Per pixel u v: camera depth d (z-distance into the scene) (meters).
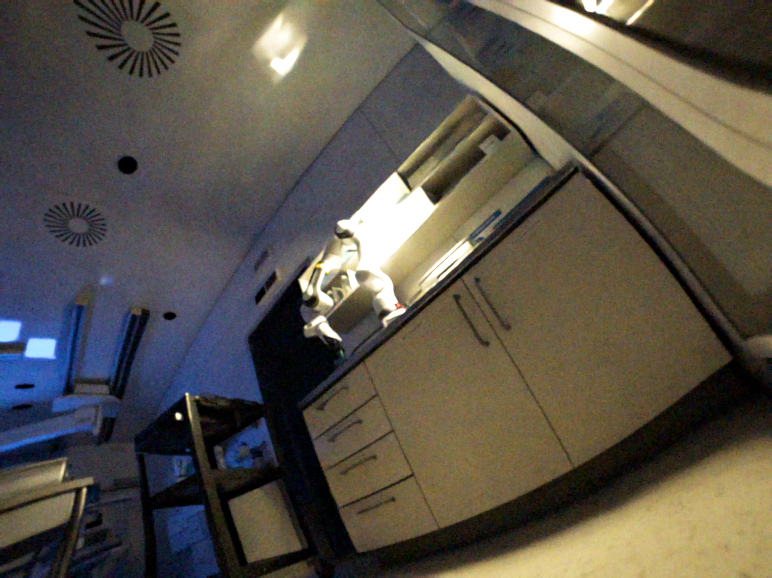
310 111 2.629
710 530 0.358
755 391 0.678
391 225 1.977
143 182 2.364
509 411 1.047
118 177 2.205
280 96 2.411
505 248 1.158
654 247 0.907
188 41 1.753
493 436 1.061
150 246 2.857
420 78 2.374
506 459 1.017
